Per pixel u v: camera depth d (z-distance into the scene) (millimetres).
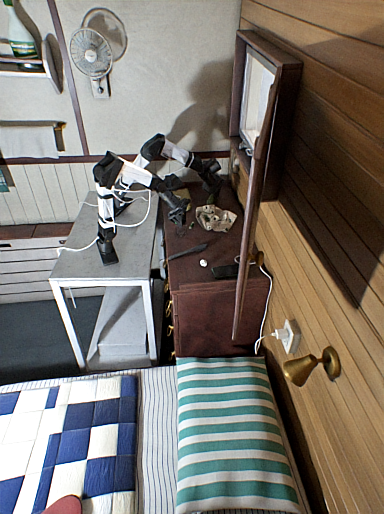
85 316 2456
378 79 736
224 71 1892
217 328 1651
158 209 2017
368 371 838
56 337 2318
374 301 791
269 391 1384
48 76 1689
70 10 1670
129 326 2071
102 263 1577
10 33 1630
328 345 1030
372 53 755
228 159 2209
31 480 1208
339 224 916
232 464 1153
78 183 2192
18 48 1655
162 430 1334
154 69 1846
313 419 1185
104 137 2033
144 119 1996
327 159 958
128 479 1190
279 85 1099
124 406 1374
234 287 1488
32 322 2415
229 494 1114
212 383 1374
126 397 1406
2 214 2267
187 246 1697
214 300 1525
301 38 1081
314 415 1173
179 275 1534
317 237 1046
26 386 1482
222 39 1801
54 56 1766
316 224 1047
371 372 826
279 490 1131
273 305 1514
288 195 1252
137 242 1702
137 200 2012
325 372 1064
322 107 970
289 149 1218
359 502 956
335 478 1069
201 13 1726
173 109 1981
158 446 1292
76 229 1780
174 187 1622
